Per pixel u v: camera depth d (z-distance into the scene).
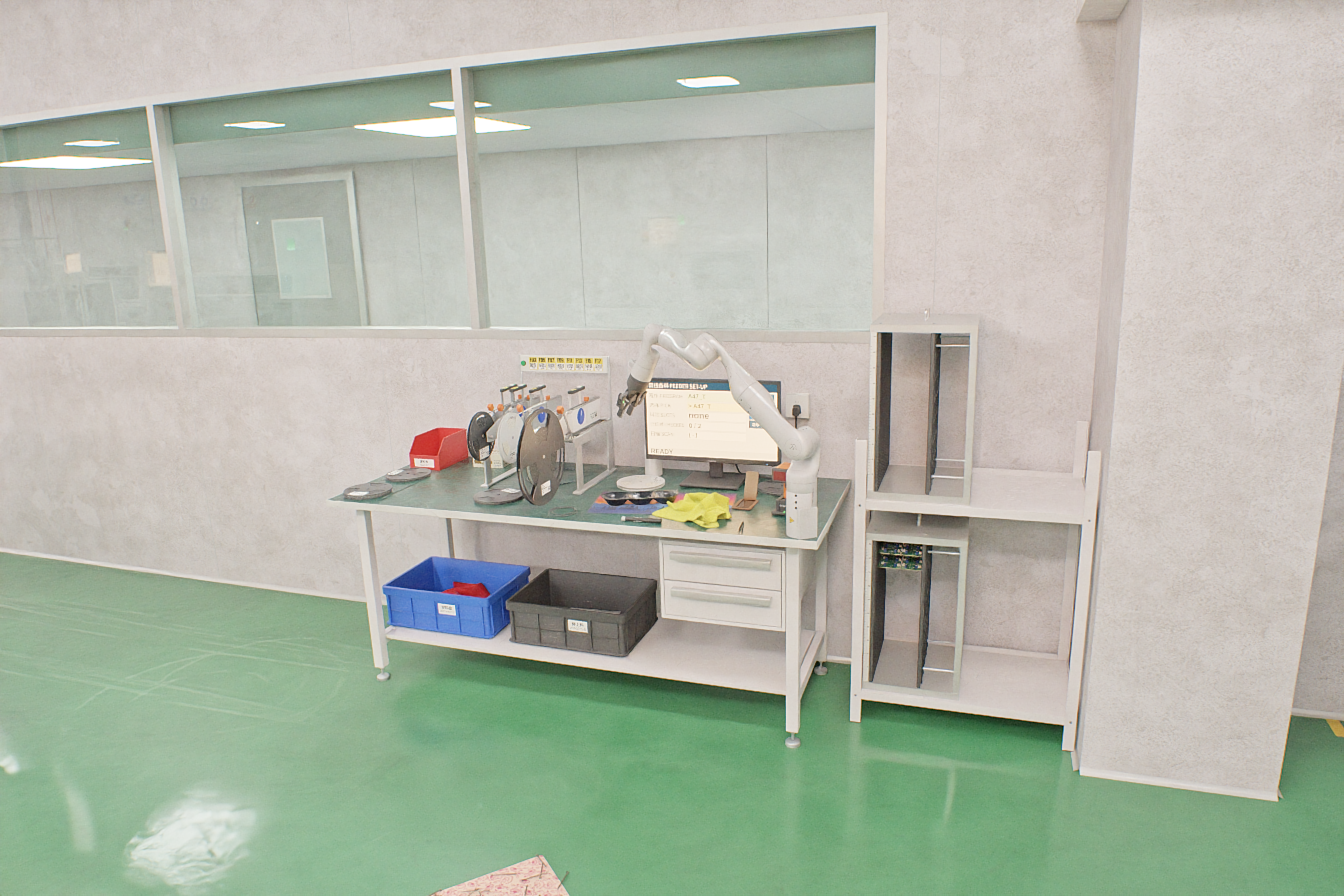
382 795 2.786
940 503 2.862
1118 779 2.729
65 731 3.185
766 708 3.226
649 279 5.391
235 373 4.233
